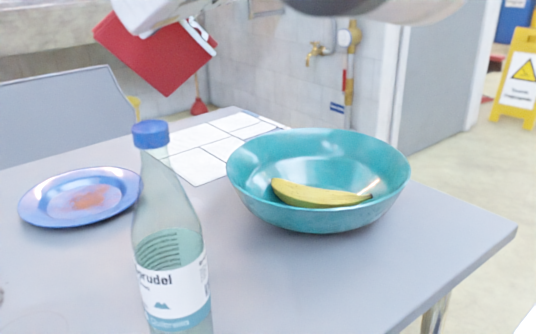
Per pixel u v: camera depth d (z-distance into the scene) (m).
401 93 2.252
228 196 0.775
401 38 2.117
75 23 2.266
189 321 0.443
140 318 0.529
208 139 0.997
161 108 3.218
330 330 0.505
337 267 0.600
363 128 2.319
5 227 0.709
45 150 1.307
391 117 2.340
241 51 2.942
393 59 2.146
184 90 3.286
